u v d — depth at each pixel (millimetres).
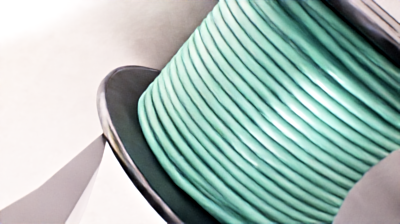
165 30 232
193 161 170
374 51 151
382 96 154
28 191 260
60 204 146
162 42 234
